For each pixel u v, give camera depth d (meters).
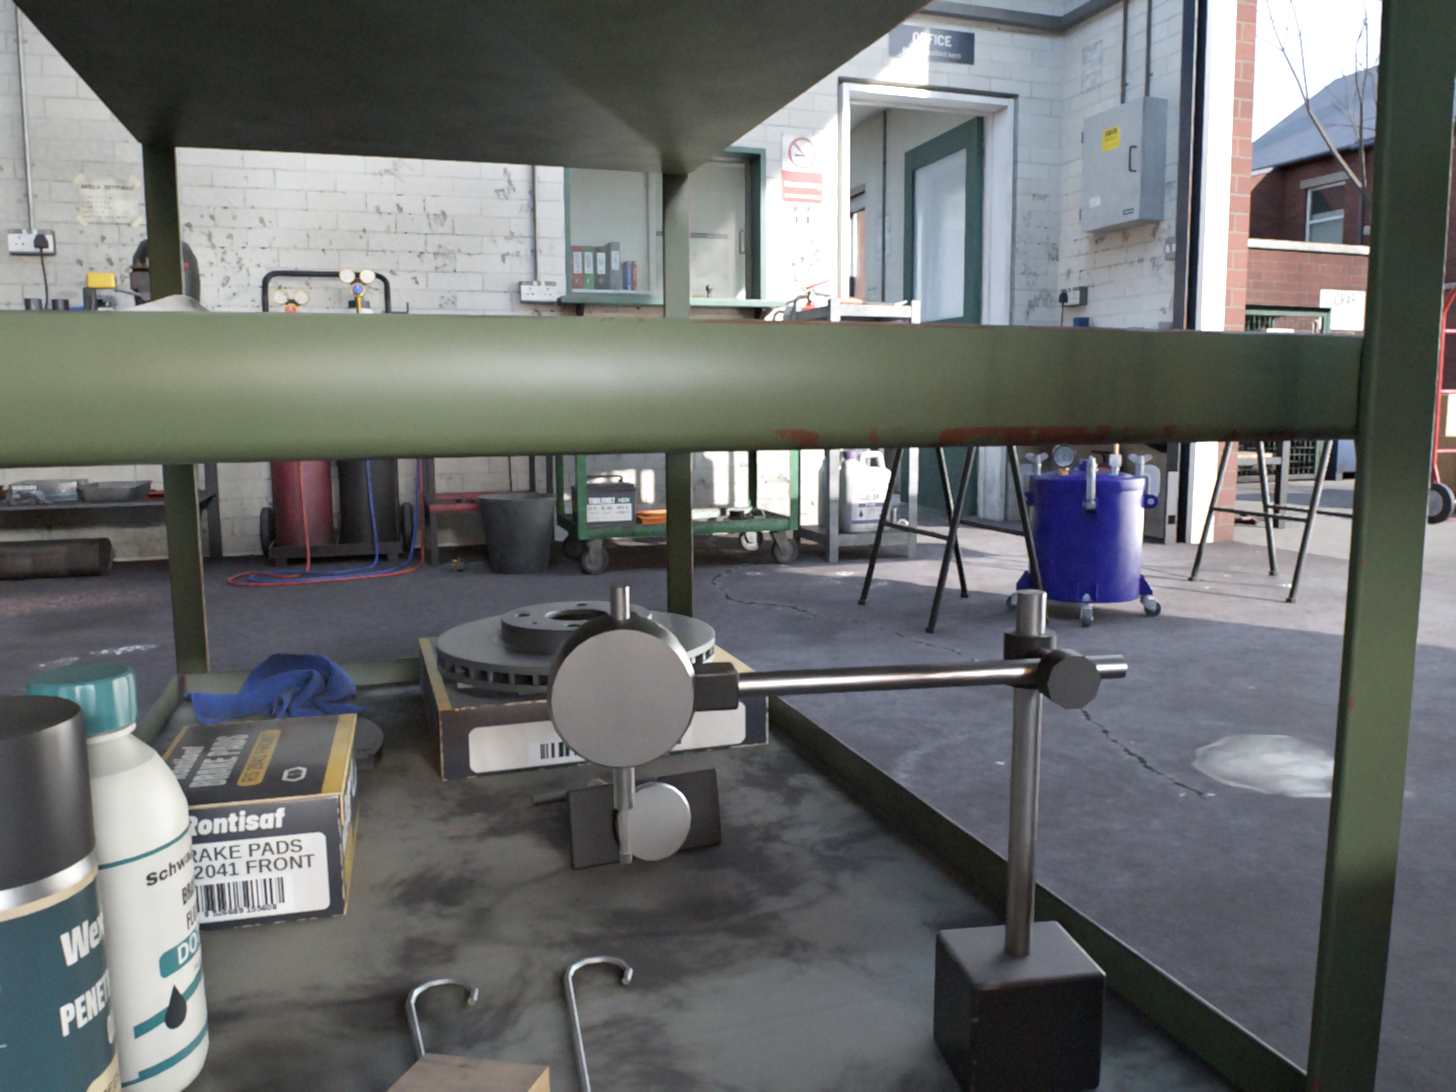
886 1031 0.504
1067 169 5.136
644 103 0.872
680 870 0.682
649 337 0.275
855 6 0.657
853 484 4.015
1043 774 1.719
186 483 1.042
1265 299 8.183
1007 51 5.025
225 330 0.244
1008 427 0.311
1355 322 8.484
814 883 0.662
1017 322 5.217
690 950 0.581
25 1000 0.316
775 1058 0.484
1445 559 3.974
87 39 0.695
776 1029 0.507
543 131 0.960
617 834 0.681
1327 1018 0.372
